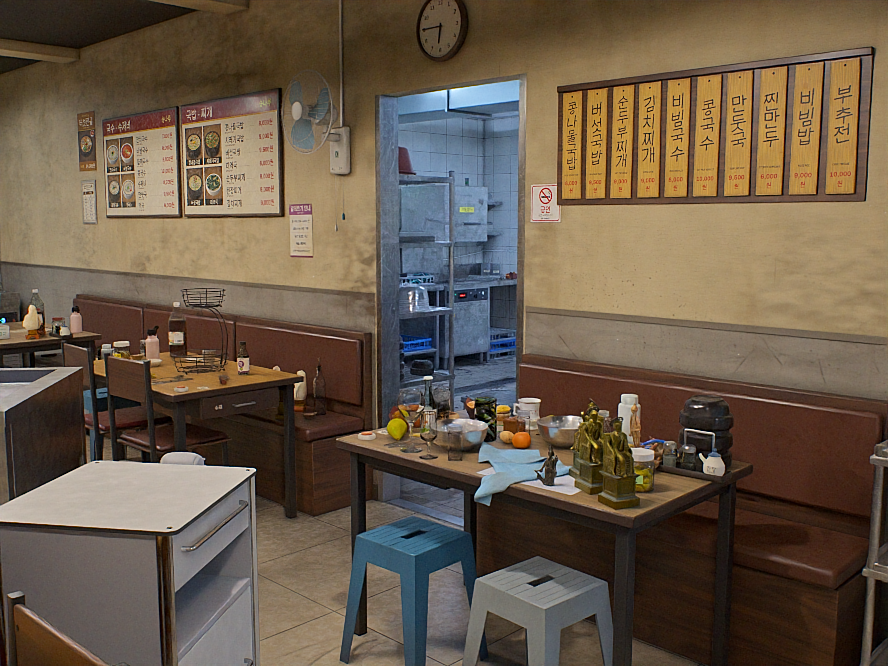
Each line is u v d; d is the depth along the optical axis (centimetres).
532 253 380.8
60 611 177.7
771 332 308.8
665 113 329.9
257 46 507.3
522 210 382.1
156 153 594.9
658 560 303.4
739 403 310.3
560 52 361.2
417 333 898.0
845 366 292.4
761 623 278.7
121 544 173.6
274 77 498.5
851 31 281.8
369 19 439.3
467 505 353.3
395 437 304.0
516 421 305.9
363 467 308.5
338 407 475.4
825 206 292.6
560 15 359.5
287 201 500.3
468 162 975.5
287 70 489.6
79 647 128.9
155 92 593.2
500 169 976.8
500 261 988.8
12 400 306.7
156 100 593.2
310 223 487.0
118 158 633.9
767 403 303.1
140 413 466.1
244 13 513.4
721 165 316.3
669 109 327.6
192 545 178.6
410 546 281.8
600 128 349.3
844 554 271.9
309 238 488.8
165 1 492.5
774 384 310.1
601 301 358.2
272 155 502.7
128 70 616.7
